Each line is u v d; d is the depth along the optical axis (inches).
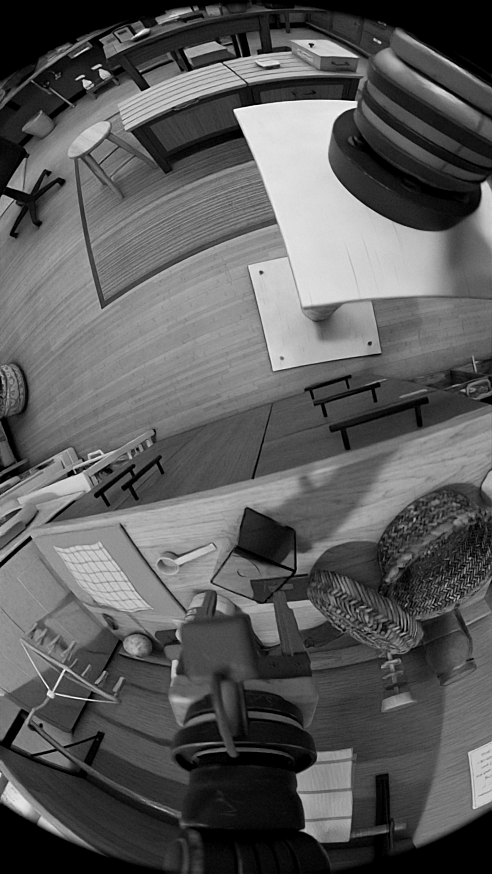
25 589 15.36
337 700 12.30
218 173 29.59
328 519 12.12
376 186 4.93
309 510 12.07
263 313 38.65
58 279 39.69
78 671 15.44
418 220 5.61
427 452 10.29
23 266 38.48
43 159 23.37
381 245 6.95
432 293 7.22
